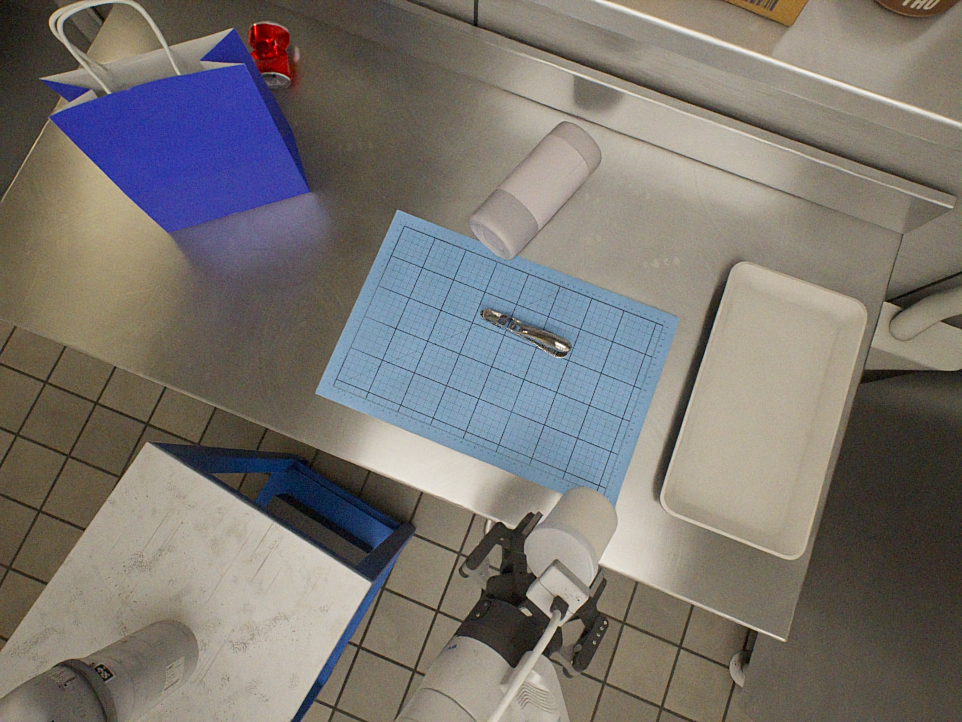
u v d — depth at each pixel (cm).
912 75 42.3
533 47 91.8
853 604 125.8
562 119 100.6
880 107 42.6
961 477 111.5
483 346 93.1
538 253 96.4
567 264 96.1
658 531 88.8
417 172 98.7
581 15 45.0
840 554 135.6
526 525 63.7
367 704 165.0
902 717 104.5
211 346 93.2
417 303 94.2
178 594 89.2
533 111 100.8
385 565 105.3
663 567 87.9
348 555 147.9
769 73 43.4
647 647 168.2
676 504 88.1
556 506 66.5
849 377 90.1
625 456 90.3
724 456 90.4
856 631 122.1
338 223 97.0
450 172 98.7
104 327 93.6
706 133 92.3
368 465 90.2
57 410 178.6
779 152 90.2
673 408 92.1
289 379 92.4
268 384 92.2
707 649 168.2
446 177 98.6
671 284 95.6
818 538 145.4
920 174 87.7
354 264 95.8
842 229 97.5
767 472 90.1
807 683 130.2
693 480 89.8
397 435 91.0
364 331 93.4
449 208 97.6
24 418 178.1
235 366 92.7
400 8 92.8
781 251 96.7
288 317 94.1
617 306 94.4
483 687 48.6
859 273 96.2
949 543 108.5
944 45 42.7
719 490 89.5
